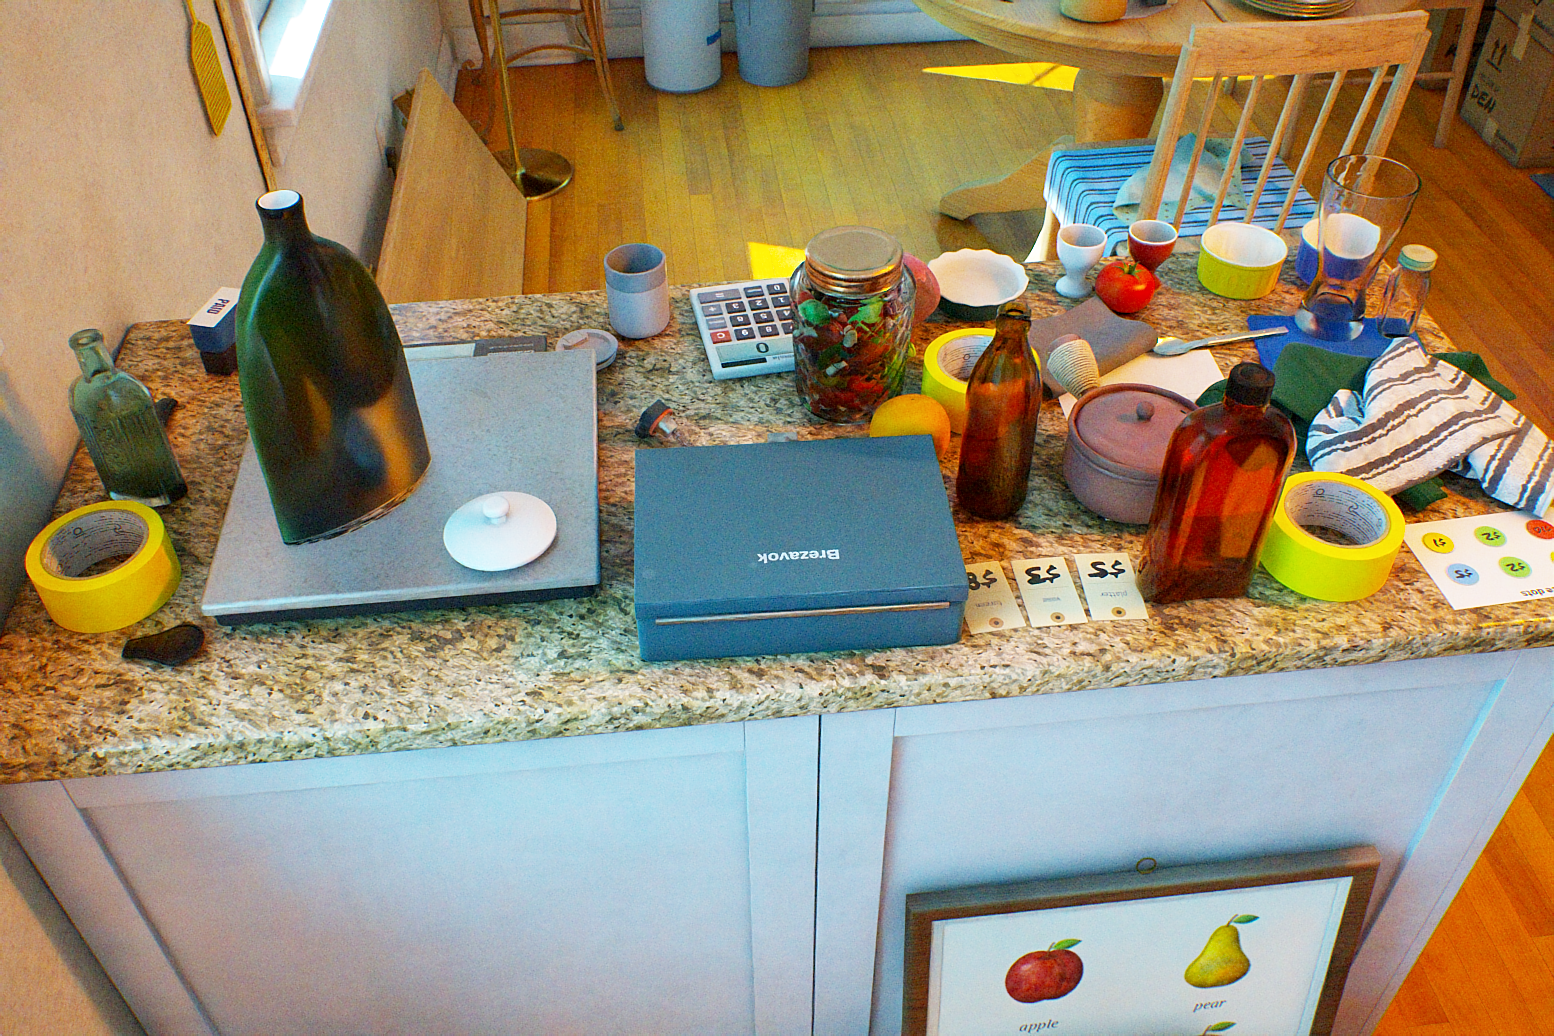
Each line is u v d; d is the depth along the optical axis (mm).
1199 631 1068
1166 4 2347
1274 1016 1410
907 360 1339
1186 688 1111
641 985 1351
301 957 1254
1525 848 1960
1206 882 1277
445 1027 1367
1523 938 1853
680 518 1072
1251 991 1384
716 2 3731
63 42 1293
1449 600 1089
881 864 1236
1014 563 1125
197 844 1125
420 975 1296
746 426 1264
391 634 1074
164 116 1560
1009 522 1164
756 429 1261
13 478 1132
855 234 1205
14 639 1073
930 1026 1354
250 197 1880
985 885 1294
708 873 1230
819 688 1031
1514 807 2014
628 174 3480
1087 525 1160
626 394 1303
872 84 3859
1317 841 1306
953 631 1049
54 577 1056
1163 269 1459
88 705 1022
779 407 1285
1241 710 1152
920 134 3628
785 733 1094
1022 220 3291
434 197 2770
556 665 1048
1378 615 1078
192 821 1104
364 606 1068
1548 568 1115
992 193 3162
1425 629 1067
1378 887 1379
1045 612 1083
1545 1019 1764
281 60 2054
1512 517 1161
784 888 1245
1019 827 1234
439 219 2745
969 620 1078
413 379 1257
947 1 2382
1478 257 3155
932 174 3465
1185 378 1313
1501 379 2802
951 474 1211
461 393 1240
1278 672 1075
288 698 1026
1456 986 1802
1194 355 1341
